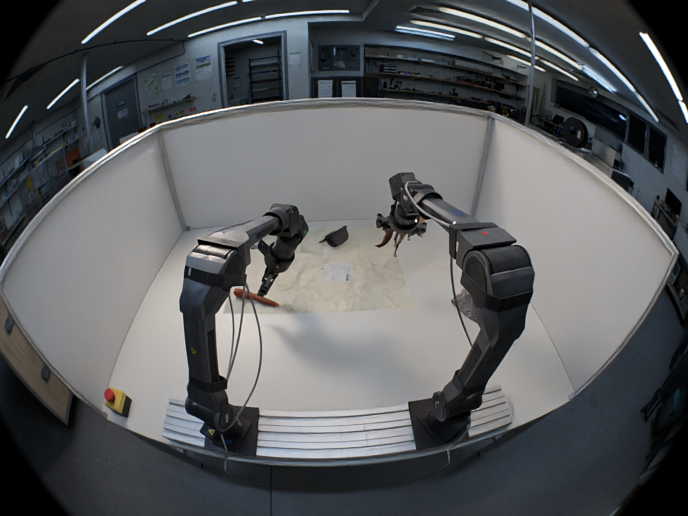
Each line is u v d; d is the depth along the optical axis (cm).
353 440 50.0
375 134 104.5
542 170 73.2
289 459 47.7
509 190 95.6
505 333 29.7
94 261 59.0
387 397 62.3
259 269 101.1
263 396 62.0
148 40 189.9
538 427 100.4
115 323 66.8
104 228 64.3
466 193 122.5
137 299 82.3
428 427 50.6
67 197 44.6
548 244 74.3
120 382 57.1
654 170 185.0
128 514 42.4
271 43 574.7
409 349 73.7
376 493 87.9
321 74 487.6
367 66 501.1
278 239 69.2
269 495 85.1
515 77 509.1
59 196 39.9
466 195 123.2
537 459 84.1
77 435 70.6
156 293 89.2
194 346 38.1
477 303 31.6
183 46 281.6
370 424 53.1
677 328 93.3
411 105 95.5
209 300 38.0
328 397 62.6
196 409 39.9
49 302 36.0
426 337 76.7
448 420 44.3
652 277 28.5
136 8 84.2
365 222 126.4
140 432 46.2
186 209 118.2
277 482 91.4
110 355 60.5
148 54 274.9
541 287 78.3
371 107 97.5
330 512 79.8
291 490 88.6
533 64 114.2
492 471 87.4
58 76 91.7
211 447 45.1
